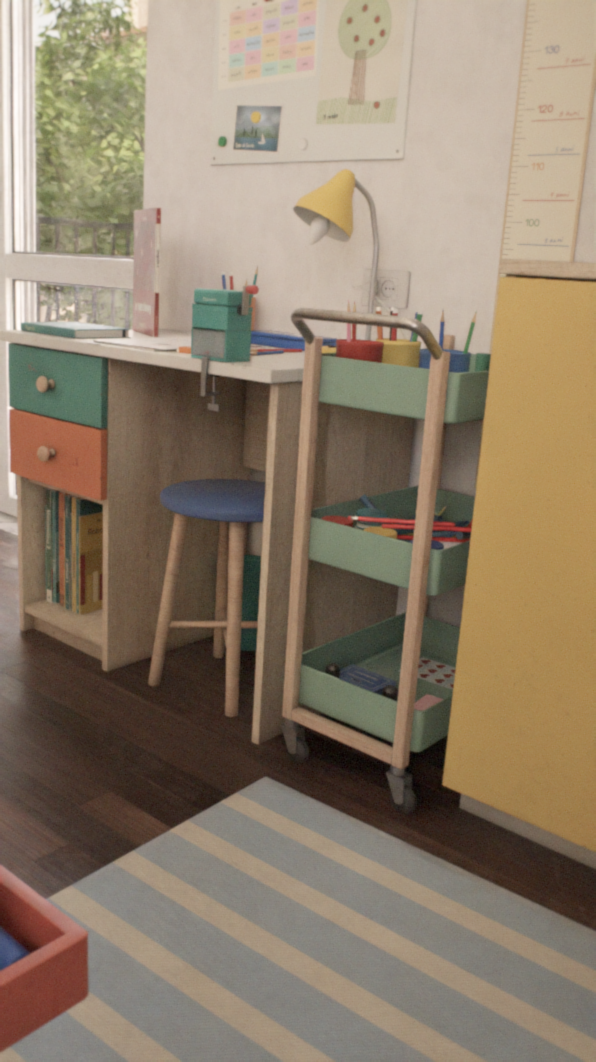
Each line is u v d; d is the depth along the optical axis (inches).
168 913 52.44
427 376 57.63
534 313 53.24
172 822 61.32
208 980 47.63
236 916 52.55
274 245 86.37
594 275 50.96
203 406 85.10
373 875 56.94
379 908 53.96
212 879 55.64
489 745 60.01
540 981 48.90
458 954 50.58
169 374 81.21
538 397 53.93
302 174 82.97
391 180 77.21
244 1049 43.47
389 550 61.69
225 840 59.55
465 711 60.78
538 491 54.91
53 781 65.24
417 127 74.85
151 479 82.29
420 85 74.05
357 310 81.57
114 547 80.78
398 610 84.04
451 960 50.09
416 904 54.50
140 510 82.10
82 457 79.22
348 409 71.44
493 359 55.38
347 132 78.78
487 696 59.50
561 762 56.83
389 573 62.00
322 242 82.79
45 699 77.32
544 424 53.97
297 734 69.98
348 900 54.50
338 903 54.18
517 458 55.43
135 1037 43.76
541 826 58.47
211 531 89.48
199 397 84.49
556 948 51.45
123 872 55.76
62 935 21.28
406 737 62.50
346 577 76.11
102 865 56.46
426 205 75.50
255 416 88.62
